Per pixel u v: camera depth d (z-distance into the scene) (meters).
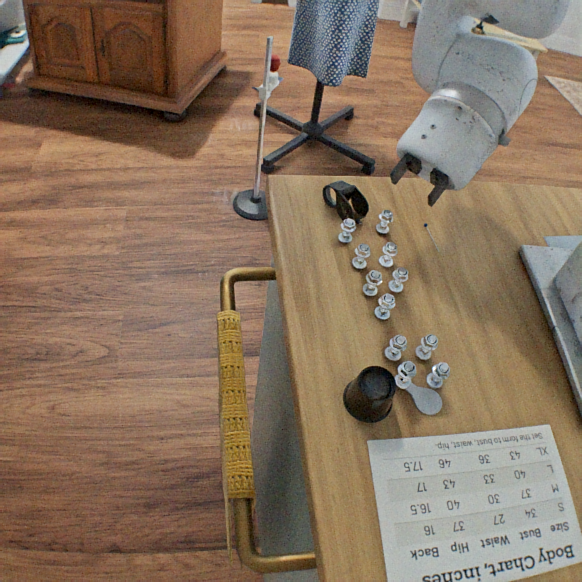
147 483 1.066
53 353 1.243
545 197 0.532
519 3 0.332
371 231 0.454
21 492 0.996
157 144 1.869
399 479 0.307
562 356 0.383
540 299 0.421
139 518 1.011
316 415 0.332
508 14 0.345
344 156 1.954
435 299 0.411
